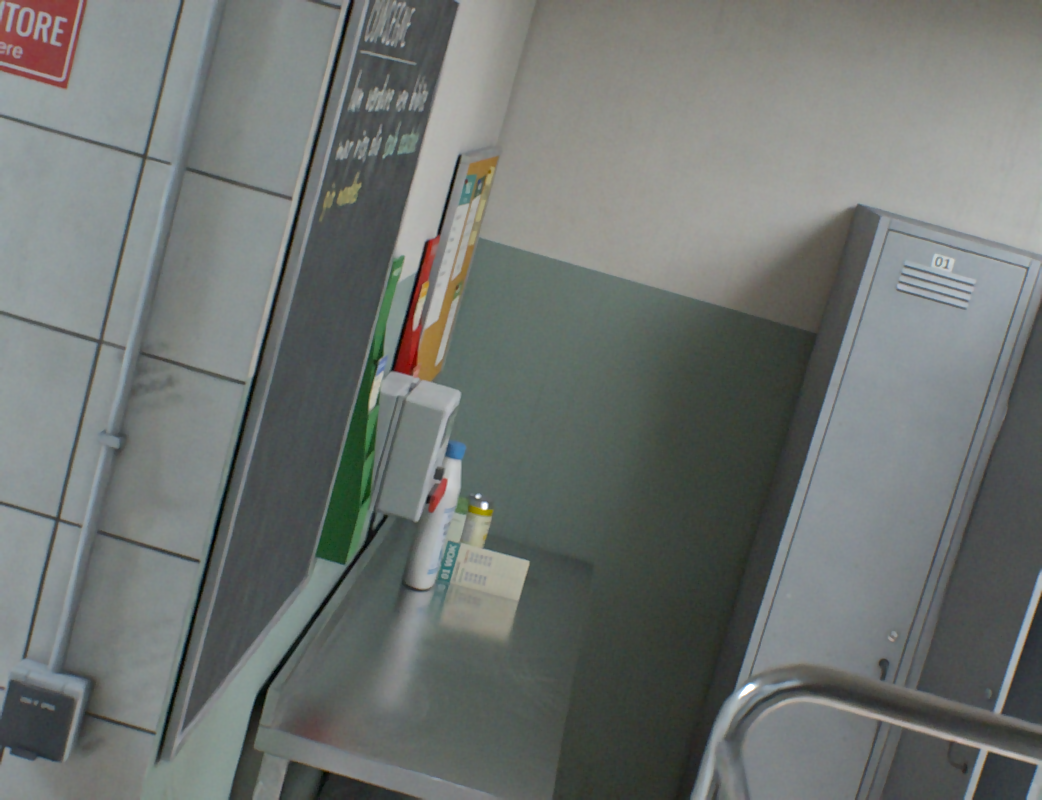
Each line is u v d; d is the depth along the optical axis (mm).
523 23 3925
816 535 3691
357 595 3512
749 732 1235
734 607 4192
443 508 3625
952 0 3998
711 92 4071
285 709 2852
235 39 1900
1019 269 3581
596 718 4301
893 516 3672
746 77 4060
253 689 2719
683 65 4068
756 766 3771
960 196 4056
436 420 3030
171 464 1972
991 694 3461
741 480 4190
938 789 3564
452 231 3479
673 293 4142
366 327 2719
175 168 1904
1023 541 3473
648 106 4087
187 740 2263
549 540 4249
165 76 1914
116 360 1961
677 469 4199
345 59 1951
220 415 1960
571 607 3829
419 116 2636
